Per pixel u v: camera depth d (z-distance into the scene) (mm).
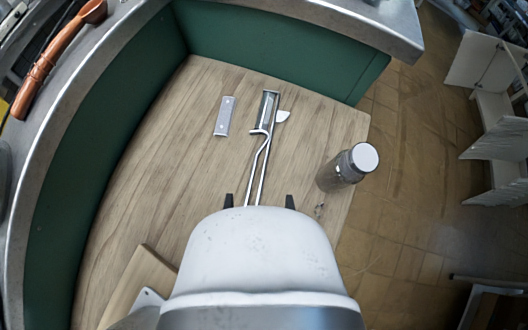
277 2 170
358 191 986
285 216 88
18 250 82
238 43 254
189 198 232
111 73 181
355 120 273
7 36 252
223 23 226
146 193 231
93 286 182
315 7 161
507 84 875
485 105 1063
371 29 157
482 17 1950
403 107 1168
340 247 896
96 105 177
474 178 1029
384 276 845
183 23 244
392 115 1142
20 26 276
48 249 135
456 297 764
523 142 614
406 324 740
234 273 60
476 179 1027
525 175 703
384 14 157
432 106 1194
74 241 182
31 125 107
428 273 837
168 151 249
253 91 281
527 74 1139
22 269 83
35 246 115
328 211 233
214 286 55
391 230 923
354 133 267
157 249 210
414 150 1073
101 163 214
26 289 87
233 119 266
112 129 217
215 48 279
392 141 1084
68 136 151
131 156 245
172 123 262
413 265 858
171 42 256
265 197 236
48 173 133
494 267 799
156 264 190
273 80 289
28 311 78
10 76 340
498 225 909
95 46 135
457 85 1224
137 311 151
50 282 131
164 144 252
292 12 176
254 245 71
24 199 95
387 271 853
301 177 245
